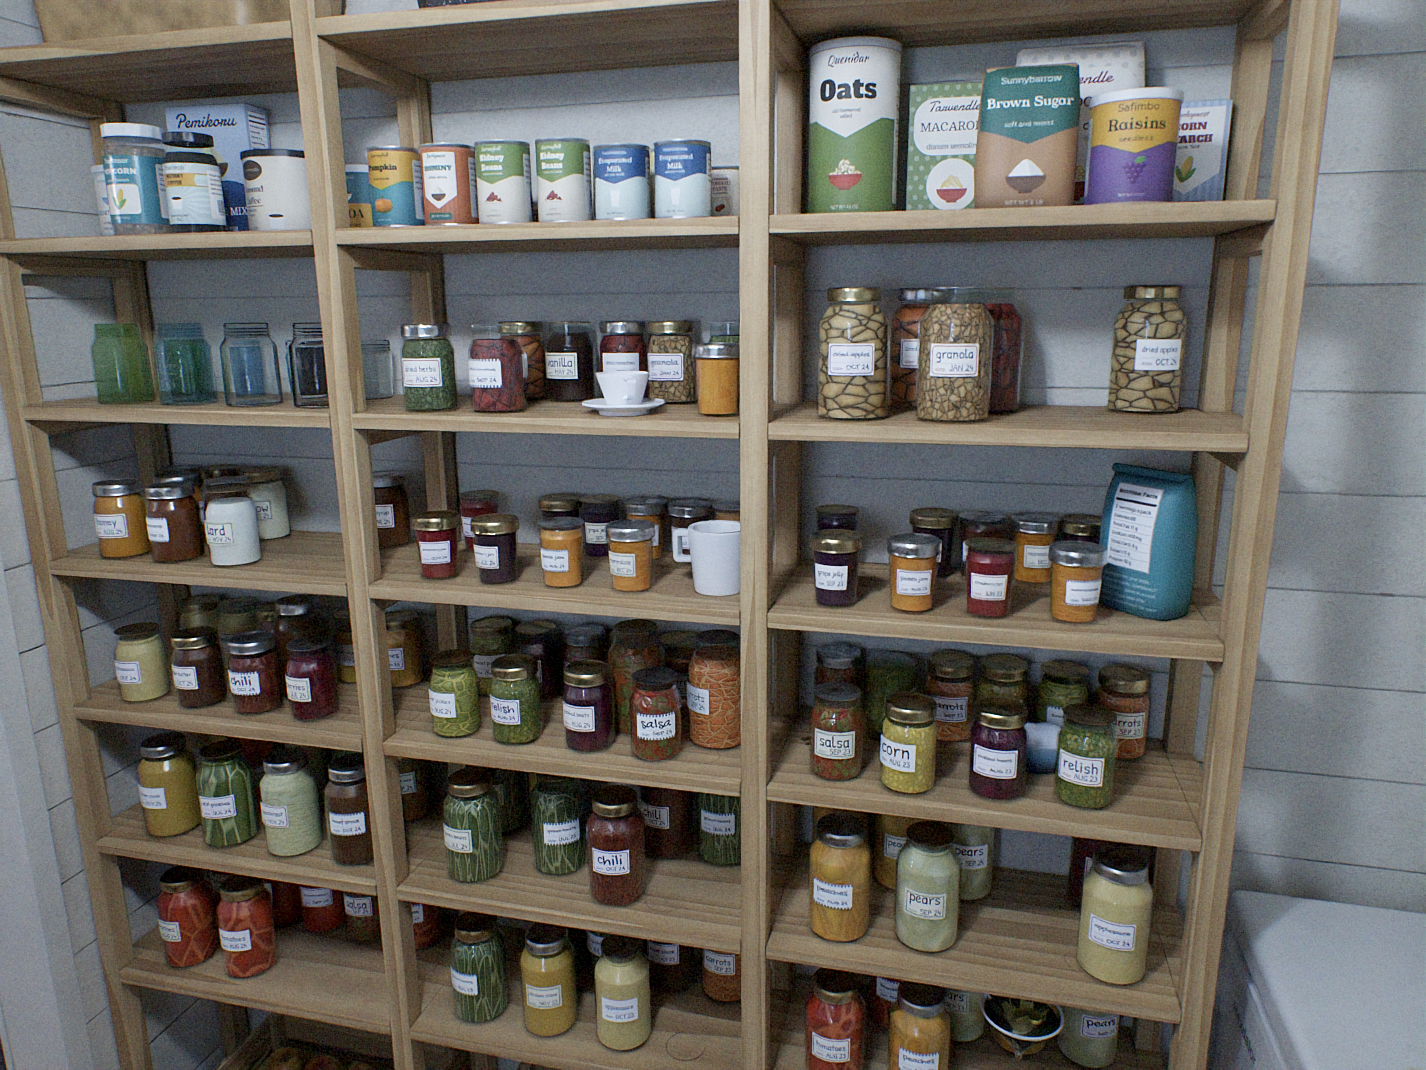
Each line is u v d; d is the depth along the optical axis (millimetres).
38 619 1665
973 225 1157
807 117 1459
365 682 1528
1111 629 1254
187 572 1565
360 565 1481
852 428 1247
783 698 1623
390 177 1377
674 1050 1611
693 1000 1726
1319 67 1039
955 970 1394
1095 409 1398
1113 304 1412
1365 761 1466
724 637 1503
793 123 1417
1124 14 1243
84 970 1790
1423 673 1419
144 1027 1881
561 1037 1641
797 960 1443
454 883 1614
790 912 1530
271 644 1652
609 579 1500
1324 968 1288
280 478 1764
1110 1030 1543
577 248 1518
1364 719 1453
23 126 1596
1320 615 1436
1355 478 1384
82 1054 1779
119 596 1824
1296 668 1461
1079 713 1326
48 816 1688
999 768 1326
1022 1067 1569
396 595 1475
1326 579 1423
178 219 1479
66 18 1430
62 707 1701
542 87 1548
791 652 1601
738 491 1617
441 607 1750
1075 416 1317
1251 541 1160
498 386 1394
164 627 1920
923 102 1350
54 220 1658
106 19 1415
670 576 1514
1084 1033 1549
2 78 1516
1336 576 1419
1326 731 1470
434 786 1906
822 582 1343
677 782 1426
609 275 1589
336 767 1654
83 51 1401
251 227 1572
